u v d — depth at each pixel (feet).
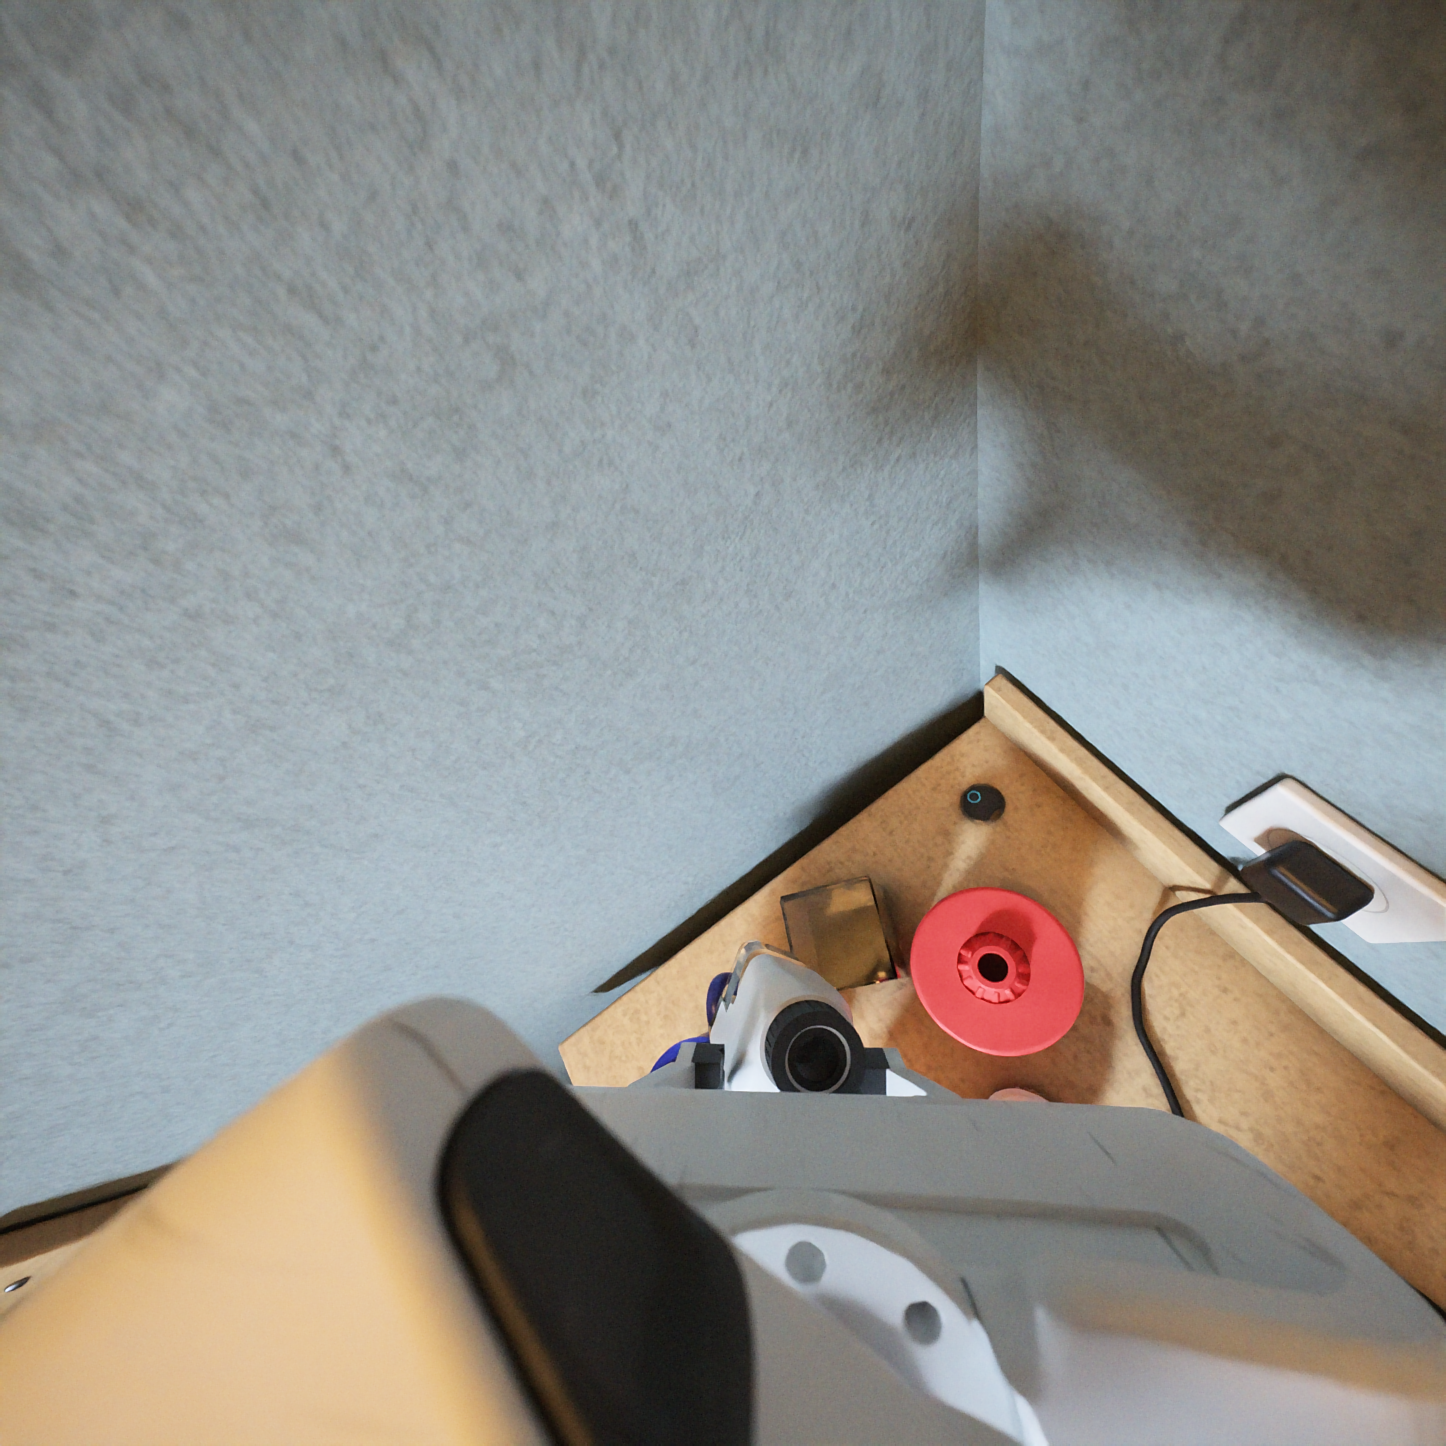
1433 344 0.490
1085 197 0.622
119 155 0.401
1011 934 1.390
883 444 0.926
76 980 0.854
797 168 0.596
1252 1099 1.366
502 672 0.850
